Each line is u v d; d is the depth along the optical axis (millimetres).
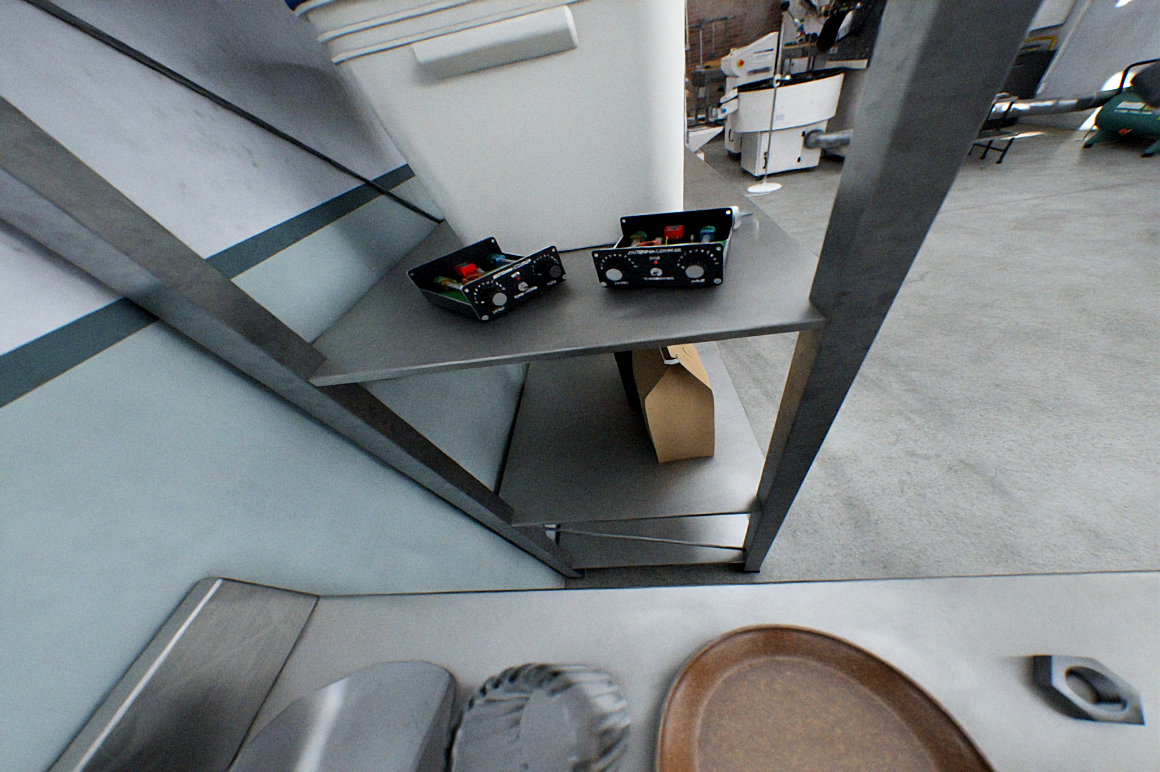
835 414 343
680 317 282
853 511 982
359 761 224
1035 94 3261
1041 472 978
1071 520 881
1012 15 133
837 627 237
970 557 858
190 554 251
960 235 2011
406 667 259
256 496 297
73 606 201
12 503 188
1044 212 2052
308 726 236
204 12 327
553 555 781
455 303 331
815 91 2780
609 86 299
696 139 3210
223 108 328
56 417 207
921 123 159
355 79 304
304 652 279
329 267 409
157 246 224
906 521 941
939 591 243
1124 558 809
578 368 914
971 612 232
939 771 183
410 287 426
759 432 1229
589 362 926
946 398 1209
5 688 177
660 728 199
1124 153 2492
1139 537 833
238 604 254
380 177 526
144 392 244
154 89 280
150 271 219
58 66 233
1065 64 3012
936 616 233
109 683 208
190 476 259
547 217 394
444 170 356
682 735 204
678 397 516
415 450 417
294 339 299
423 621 282
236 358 280
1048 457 1006
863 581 254
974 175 2634
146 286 227
